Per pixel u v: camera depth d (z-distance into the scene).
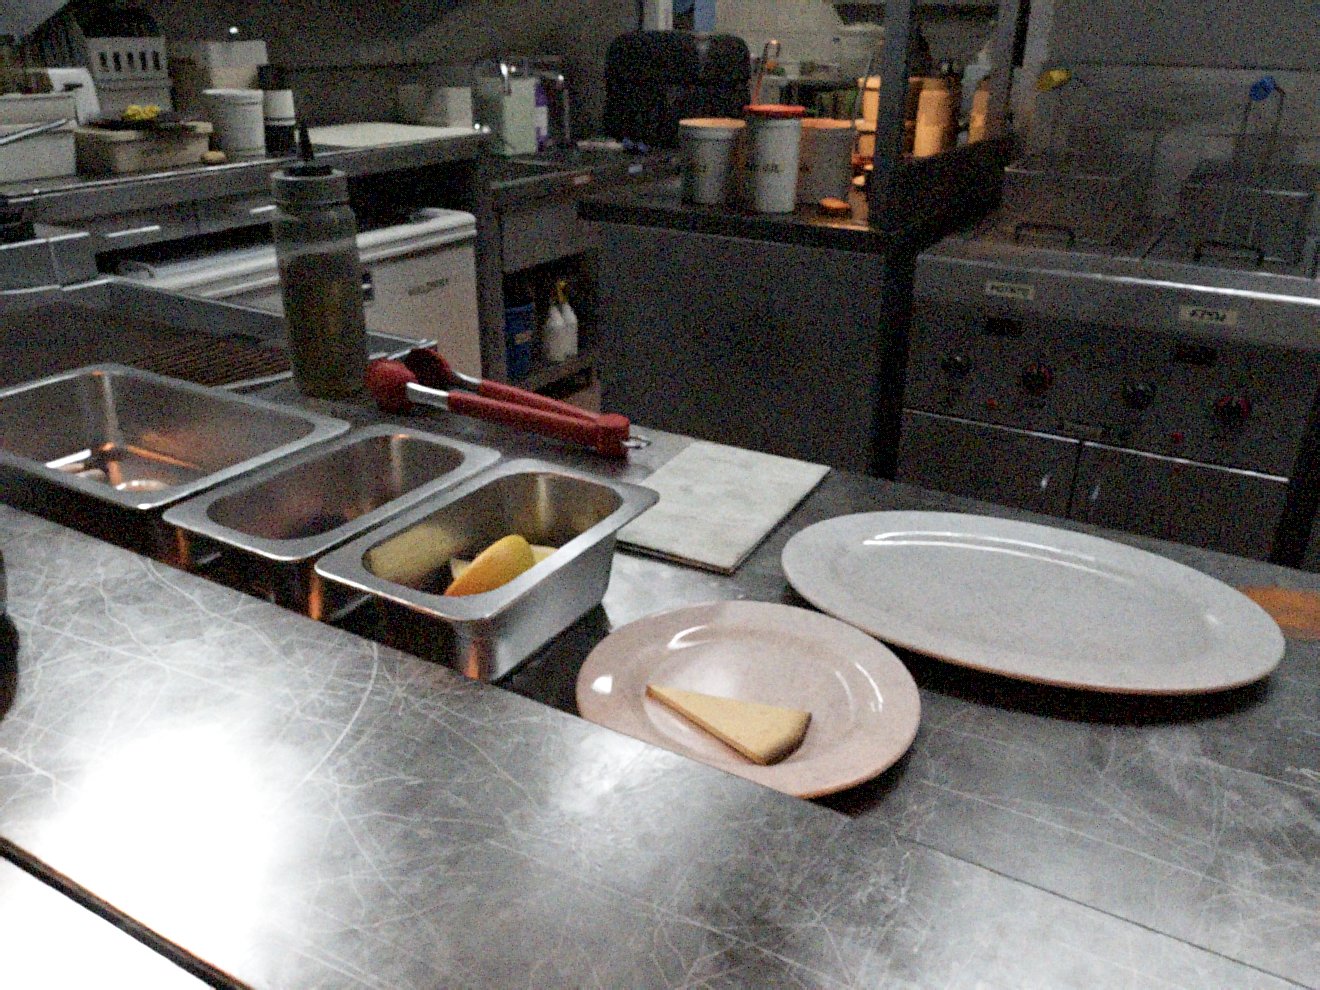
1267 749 0.520
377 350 1.283
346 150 2.636
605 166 3.602
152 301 1.465
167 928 0.353
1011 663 0.555
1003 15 2.198
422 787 0.419
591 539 0.570
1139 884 0.438
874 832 0.399
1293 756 0.516
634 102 4.100
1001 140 2.209
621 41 4.059
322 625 0.527
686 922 0.358
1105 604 0.627
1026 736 0.527
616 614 0.628
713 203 1.972
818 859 0.386
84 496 0.646
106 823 0.398
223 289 2.286
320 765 0.430
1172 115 2.014
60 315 1.381
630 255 2.016
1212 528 1.687
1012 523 0.707
